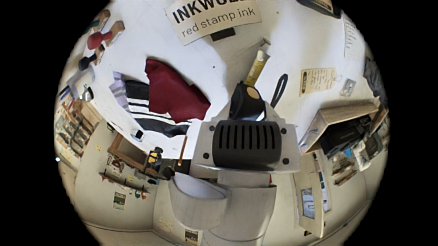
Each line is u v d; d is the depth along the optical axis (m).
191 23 0.071
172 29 0.082
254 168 0.069
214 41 0.105
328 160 1.413
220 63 0.133
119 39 0.059
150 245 0.605
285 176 1.719
